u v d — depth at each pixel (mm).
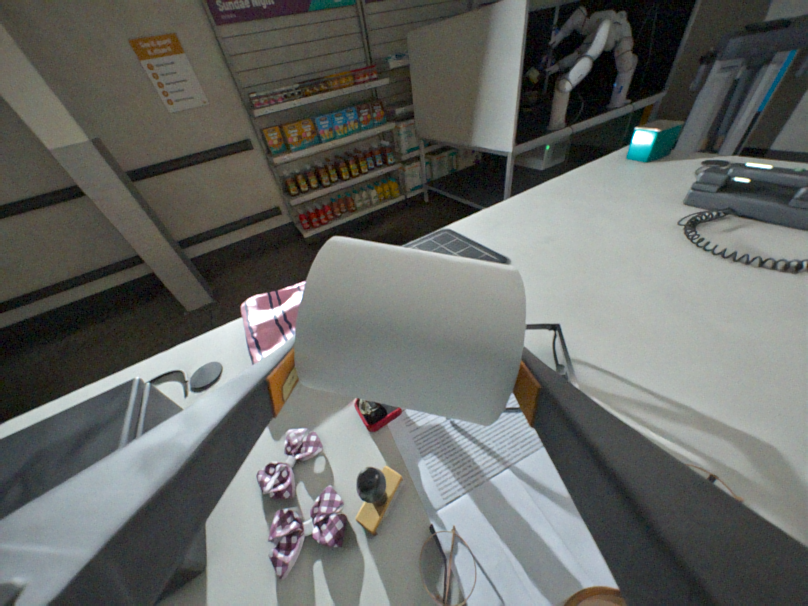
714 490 52
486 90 1887
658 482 54
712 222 598
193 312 2312
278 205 2914
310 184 2701
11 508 243
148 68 2025
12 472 269
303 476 351
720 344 391
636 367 386
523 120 2425
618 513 53
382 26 2547
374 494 264
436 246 701
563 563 258
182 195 2489
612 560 55
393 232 2802
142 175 2277
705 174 621
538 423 87
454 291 102
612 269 540
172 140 2280
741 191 595
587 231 648
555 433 77
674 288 480
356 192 2955
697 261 519
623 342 418
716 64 2133
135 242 1924
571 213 720
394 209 3195
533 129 2161
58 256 2297
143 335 2195
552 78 3102
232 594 279
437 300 100
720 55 2090
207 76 2195
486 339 96
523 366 97
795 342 376
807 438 298
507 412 338
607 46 1802
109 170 1691
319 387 118
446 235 734
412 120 2811
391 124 2690
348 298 101
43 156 1998
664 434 322
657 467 57
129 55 1959
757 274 473
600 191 783
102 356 2082
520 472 316
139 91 2064
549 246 629
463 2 2769
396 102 2933
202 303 2343
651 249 565
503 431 352
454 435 358
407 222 2918
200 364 529
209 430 68
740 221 585
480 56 1819
